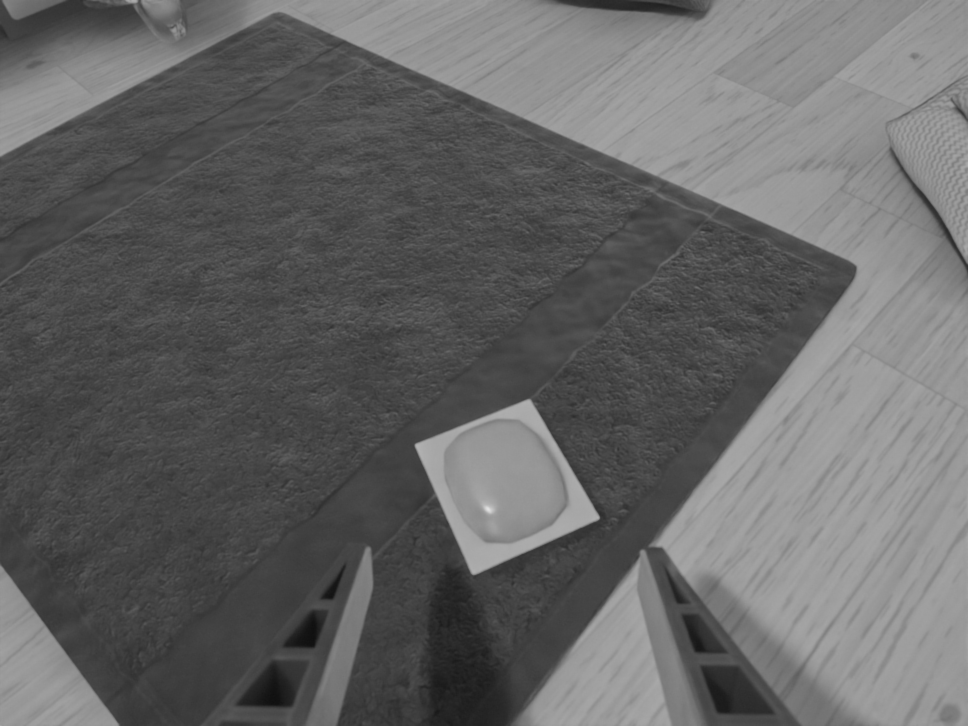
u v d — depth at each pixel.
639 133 0.315
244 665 0.183
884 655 0.181
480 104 0.327
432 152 0.307
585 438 0.218
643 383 0.230
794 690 0.177
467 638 0.184
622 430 0.220
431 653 0.182
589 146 0.311
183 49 0.377
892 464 0.213
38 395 0.238
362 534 0.203
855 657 0.181
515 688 0.176
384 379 0.235
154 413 0.231
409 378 0.235
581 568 0.194
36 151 0.321
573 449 0.216
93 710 0.181
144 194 0.298
